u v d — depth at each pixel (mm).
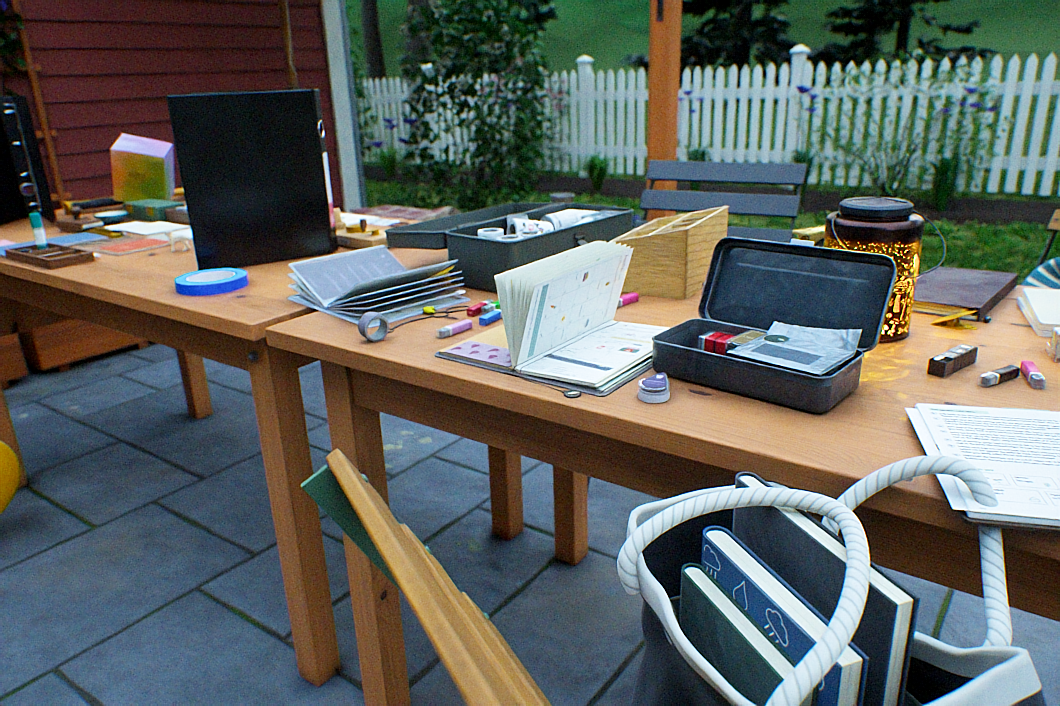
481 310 1181
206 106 1415
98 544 1988
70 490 2259
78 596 1791
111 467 2385
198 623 1685
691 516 644
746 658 598
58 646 1633
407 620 1670
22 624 1704
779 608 583
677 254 1194
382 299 1262
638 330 1049
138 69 3463
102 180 3429
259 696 1479
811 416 800
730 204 2067
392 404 1121
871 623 546
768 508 645
